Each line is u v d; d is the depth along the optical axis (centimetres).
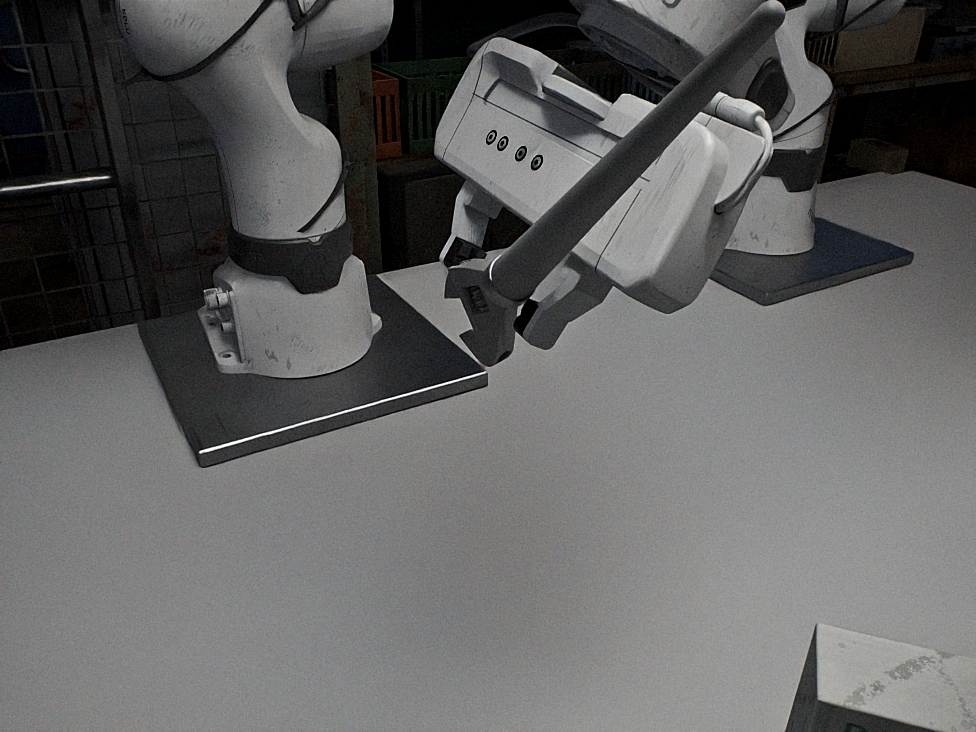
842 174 310.6
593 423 78.9
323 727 49.5
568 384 85.3
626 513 67.3
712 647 55.2
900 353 92.2
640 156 27.3
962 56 294.6
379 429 77.6
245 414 76.2
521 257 35.8
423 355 86.6
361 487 69.8
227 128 70.9
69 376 85.4
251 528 65.1
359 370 83.7
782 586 60.3
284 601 58.3
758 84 39.5
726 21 35.6
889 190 145.9
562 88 37.8
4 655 53.9
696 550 63.5
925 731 32.8
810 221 114.0
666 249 32.9
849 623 57.2
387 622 56.8
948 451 75.6
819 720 34.3
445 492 69.4
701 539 64.6
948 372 88.6
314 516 66.5
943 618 57.8
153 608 57.6
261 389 80.2
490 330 42.7
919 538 65.1
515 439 76.4
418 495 69.0
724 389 84.8
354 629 56.2
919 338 95.5
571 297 37.6
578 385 85.2
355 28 73.3
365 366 84.4
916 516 67.4
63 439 75.4
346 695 51.5
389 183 218.6
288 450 74.4
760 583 60.5
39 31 118.9
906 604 58.9
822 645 36.3
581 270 36.9
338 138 140.5
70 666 53.2
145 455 73.4
